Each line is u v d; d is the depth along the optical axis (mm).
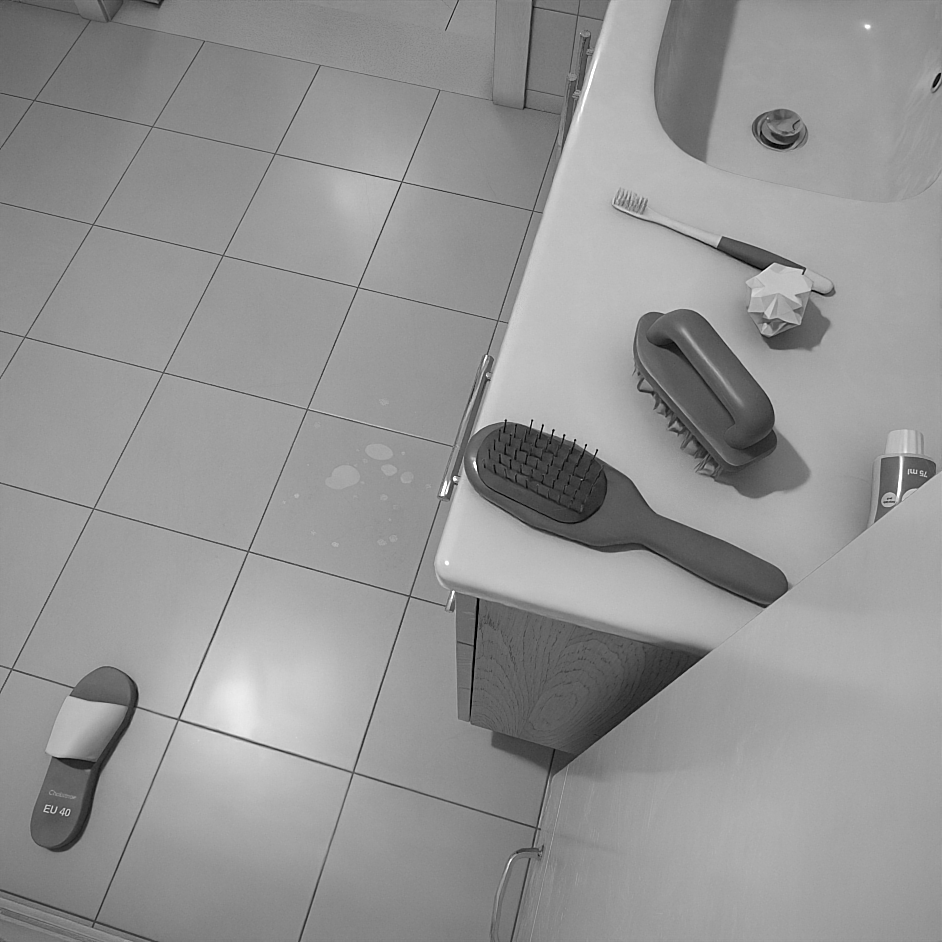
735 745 353
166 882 1227
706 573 534
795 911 249
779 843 276
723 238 657
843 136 891
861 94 915
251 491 1495
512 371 613
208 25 2015
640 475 578
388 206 1779
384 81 1939
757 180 696
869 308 640
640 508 548
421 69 1957
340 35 2004
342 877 1232
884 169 849
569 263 656
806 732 277
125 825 1260
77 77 1936
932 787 192
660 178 695
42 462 1516
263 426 1551
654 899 423
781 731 301
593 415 598
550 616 556
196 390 1583
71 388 1582
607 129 718
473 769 1298
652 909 422
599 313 636
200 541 1454
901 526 245
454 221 1763
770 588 527
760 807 303
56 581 1421
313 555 1445
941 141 748
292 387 1587
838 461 584
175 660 1366
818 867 241
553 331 629
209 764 1298
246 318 1654
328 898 1220
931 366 618
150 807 1271
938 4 848
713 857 343
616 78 744
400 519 1475
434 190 1799
